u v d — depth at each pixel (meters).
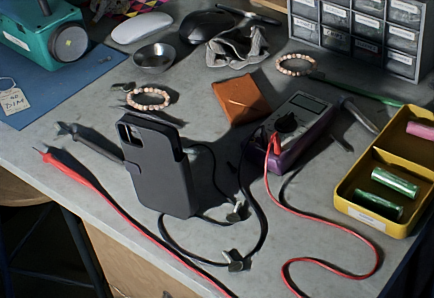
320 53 1.038
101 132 0.892
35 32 0.954
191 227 0.754
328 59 1.024
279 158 0.798
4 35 1.041
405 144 0.857
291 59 1.026
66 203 0.802
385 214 0.751
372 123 0.881
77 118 0.917
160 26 1.092
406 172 0.813
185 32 1.058
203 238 0.741
